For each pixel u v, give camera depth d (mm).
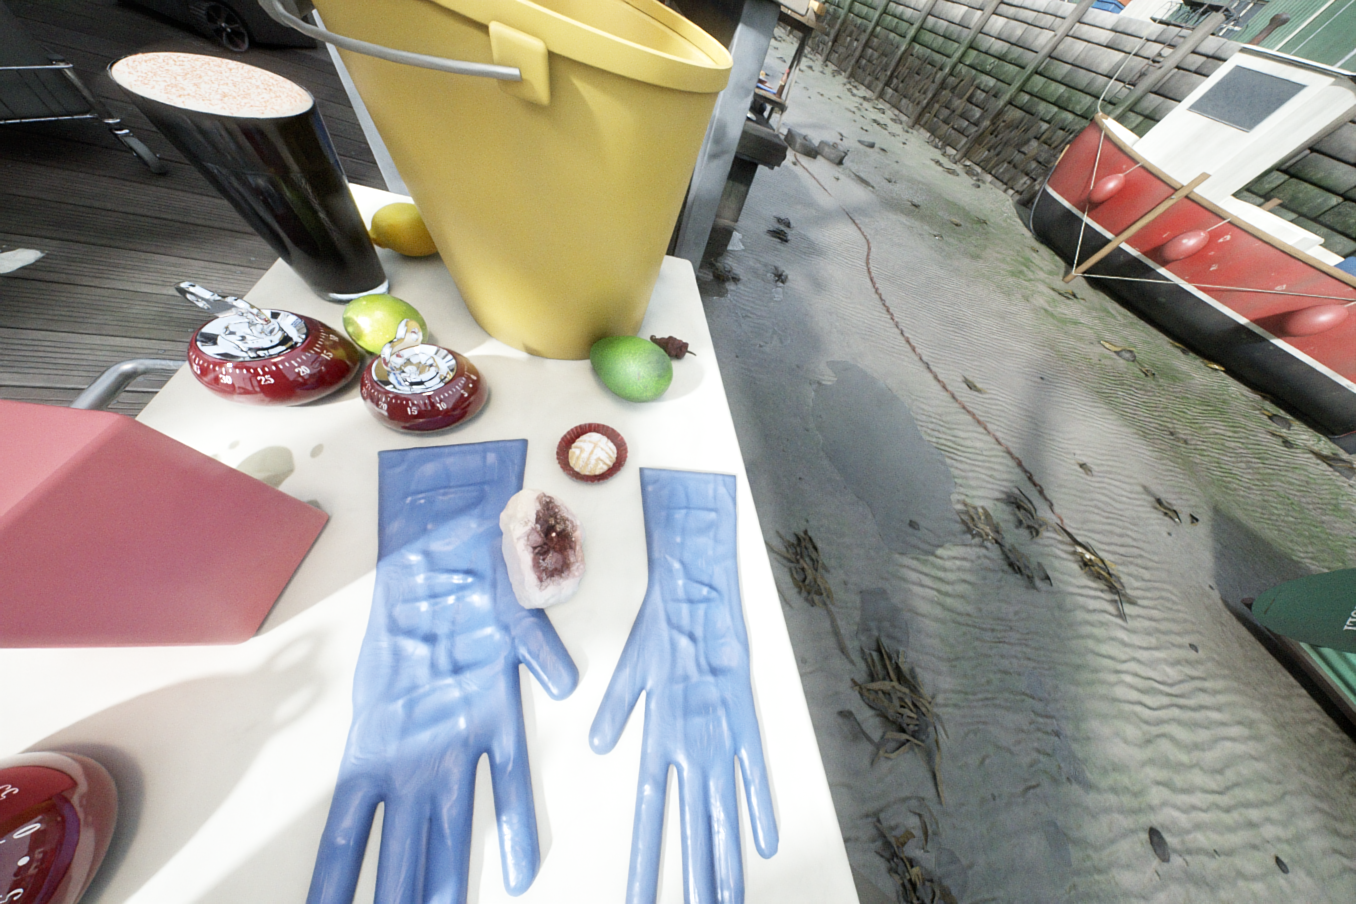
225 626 169
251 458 229
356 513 230
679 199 276
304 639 191
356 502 233
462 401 266
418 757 175
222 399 243
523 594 200
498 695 196
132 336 715
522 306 288
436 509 240
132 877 140
